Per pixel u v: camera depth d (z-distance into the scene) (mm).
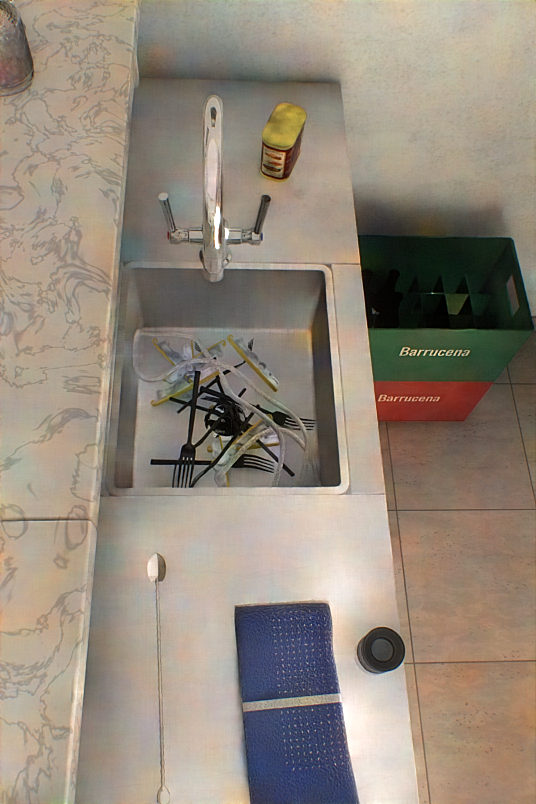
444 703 1675
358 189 1598
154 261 1106
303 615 834
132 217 1141
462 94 1366
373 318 1752
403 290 1871
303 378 1235
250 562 899
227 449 1113
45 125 950
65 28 1041
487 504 1908
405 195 1620
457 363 1697
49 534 700
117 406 989
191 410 1146
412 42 1260
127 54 1023
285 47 1263
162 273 1115
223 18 1209
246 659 818
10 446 740
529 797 1595
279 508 934
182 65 1292
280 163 1153
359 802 766
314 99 1289
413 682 1692
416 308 1795
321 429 1144
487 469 1954
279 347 1260
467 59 1295
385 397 1859
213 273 829
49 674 642
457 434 1998
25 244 859
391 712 829
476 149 1497
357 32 1240
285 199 1177
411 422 2007
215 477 1129
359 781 794
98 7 1066
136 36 1077
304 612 837
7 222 873
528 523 1890
